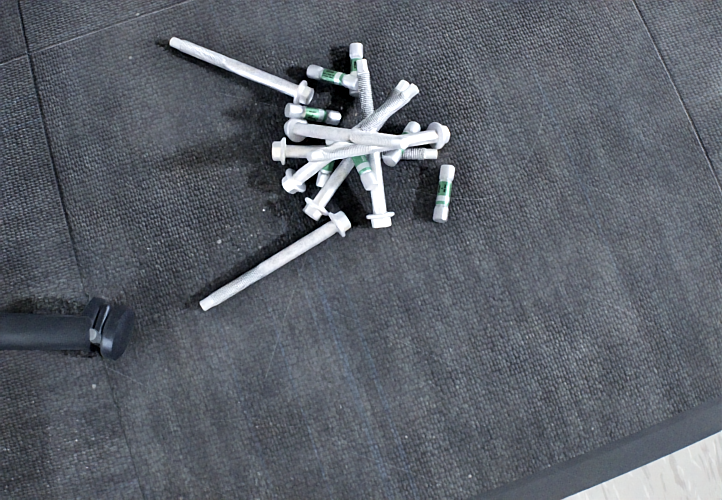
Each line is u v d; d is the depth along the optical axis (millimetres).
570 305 843
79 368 840
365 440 813
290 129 884
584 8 935
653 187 874
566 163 885
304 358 837
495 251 861
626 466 793
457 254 862
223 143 903
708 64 912
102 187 894
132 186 893
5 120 919
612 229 863
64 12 954
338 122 896
